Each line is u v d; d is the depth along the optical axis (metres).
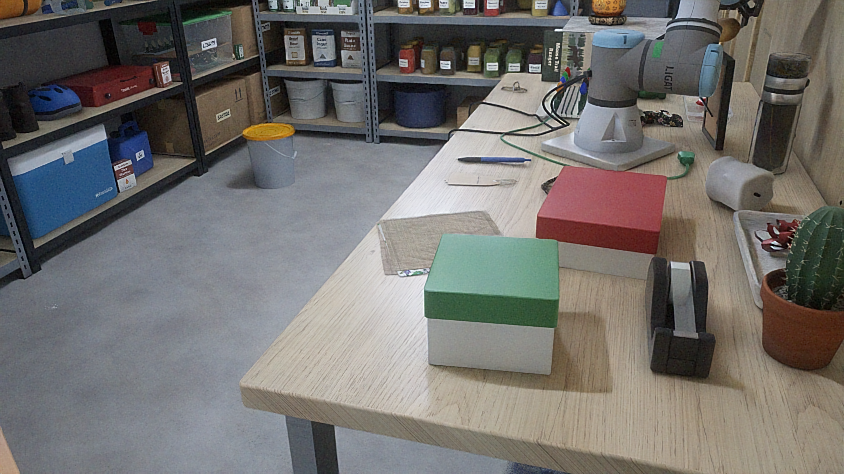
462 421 0.597
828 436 0.570
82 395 2.014
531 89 1.741
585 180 0.941
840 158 1.023
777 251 0.868
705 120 1.354
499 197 1.073
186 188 3.580
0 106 2.575
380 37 4.404
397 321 0.748
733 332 0.714
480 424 0.593
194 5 4.267
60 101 2.879
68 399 1.998
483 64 4.127
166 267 2.757
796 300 0.641
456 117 4.375
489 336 0.646
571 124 1.440
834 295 0.625
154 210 3.313
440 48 4.061
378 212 3.227
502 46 4.037
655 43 1.133
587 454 0.561
